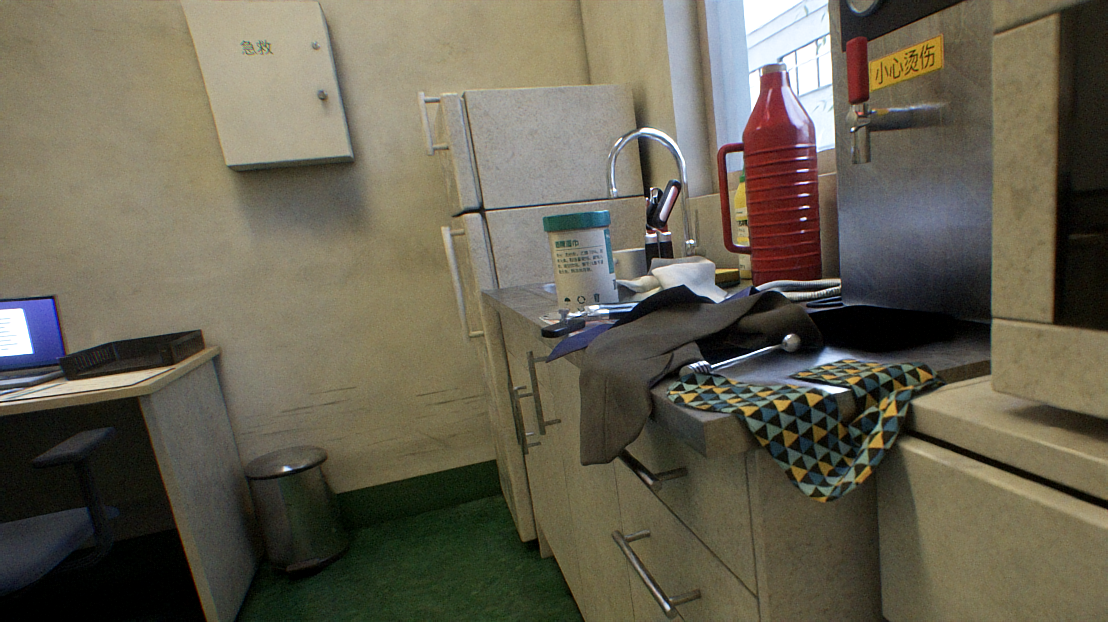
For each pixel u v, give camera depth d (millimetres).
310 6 2082
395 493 2592
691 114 1901
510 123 1937
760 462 514
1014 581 397
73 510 1695
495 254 1989
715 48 1833
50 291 2119
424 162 2413
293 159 2145
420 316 2505
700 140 1924
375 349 2474
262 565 2347
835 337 692
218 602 1877
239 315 2305
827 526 548
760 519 526
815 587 555
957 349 620
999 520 399
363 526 2575
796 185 1160
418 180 2417
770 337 689
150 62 2096
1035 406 444
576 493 1318
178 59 2116
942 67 638
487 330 2023
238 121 2075
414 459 2596
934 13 634
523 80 2475
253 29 2044
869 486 555
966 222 647
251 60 2057
